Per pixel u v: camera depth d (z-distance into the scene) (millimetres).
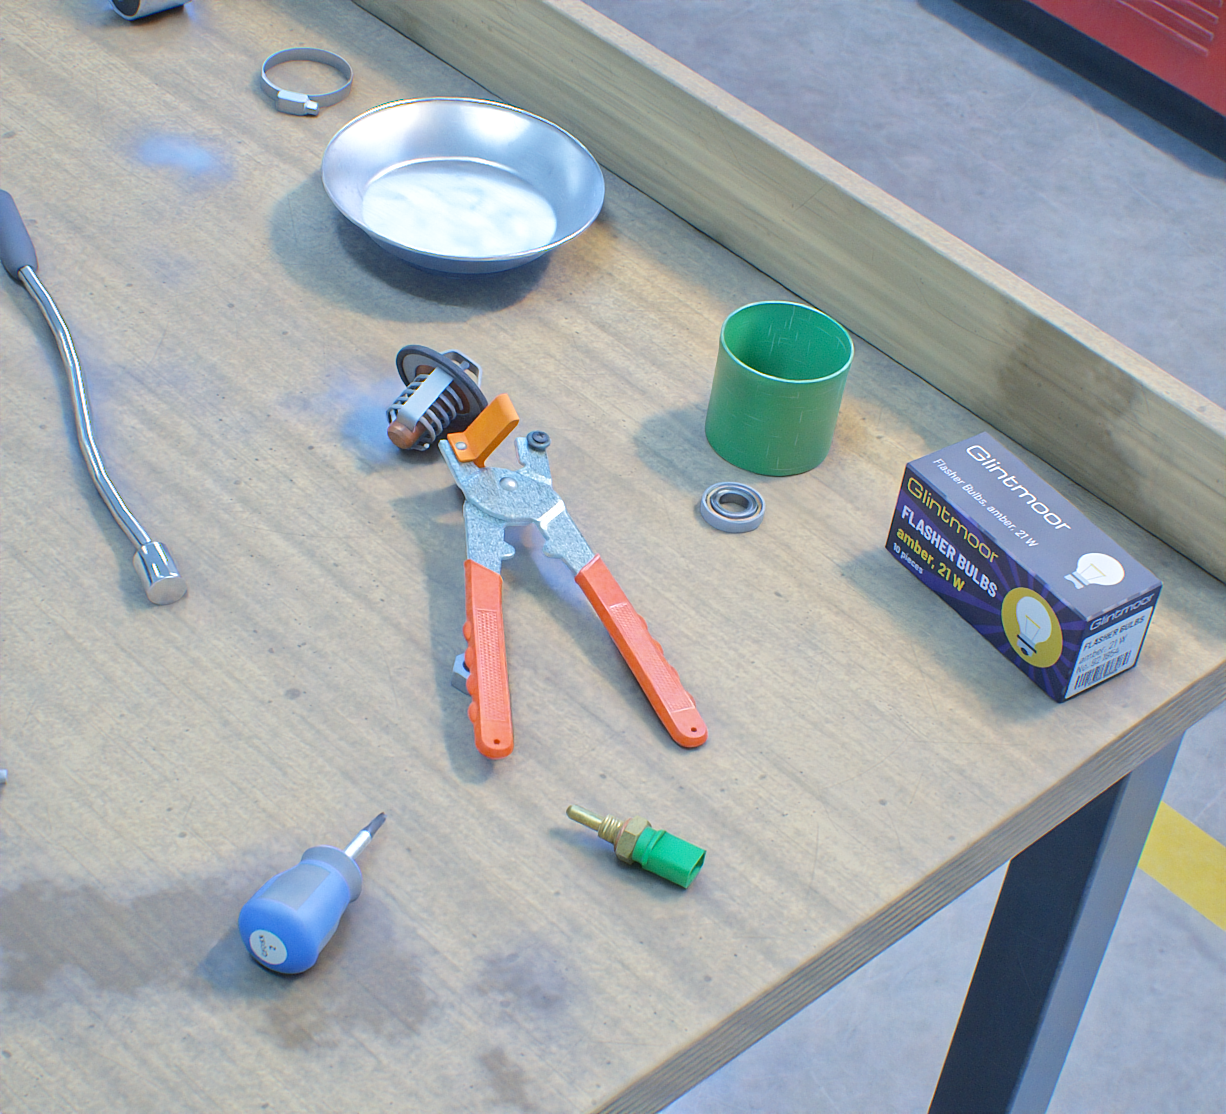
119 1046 1193
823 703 1394
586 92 1684
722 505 1492
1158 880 2538
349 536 1440
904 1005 2400
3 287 1552
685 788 1342
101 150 1655
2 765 1300
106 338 1531
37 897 1246
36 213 1604
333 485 1467
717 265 1643
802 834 1330
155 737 1325
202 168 1653
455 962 1249
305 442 1488
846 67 3453
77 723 1325
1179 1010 2430
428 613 1407
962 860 1344
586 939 1268
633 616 1397
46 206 1610
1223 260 3255
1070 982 1633
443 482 1478
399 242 1555
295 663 1371
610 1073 1215
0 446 1458
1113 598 1389
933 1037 2378
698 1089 2310
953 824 1346
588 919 1277
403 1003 1229
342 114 1710
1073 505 1526
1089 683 1419
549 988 1245
